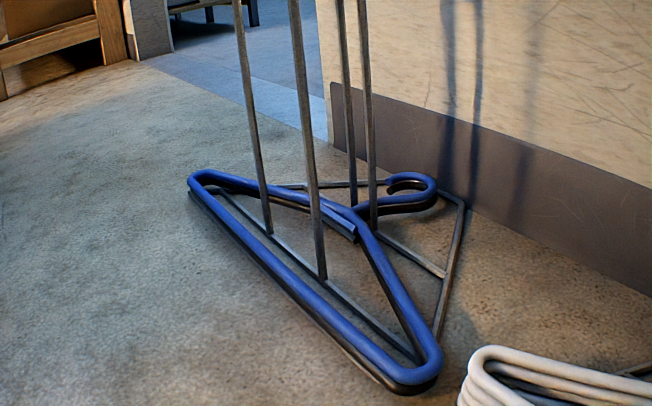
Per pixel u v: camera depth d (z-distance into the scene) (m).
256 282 0.446
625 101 0.334
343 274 0.447
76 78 1.485
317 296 0.376
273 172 0.656
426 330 0.329
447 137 0.523
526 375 0.261
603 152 0.368
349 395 0.319
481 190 0.506
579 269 0.408
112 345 0.374
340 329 0.344
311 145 0.371
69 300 0.430
